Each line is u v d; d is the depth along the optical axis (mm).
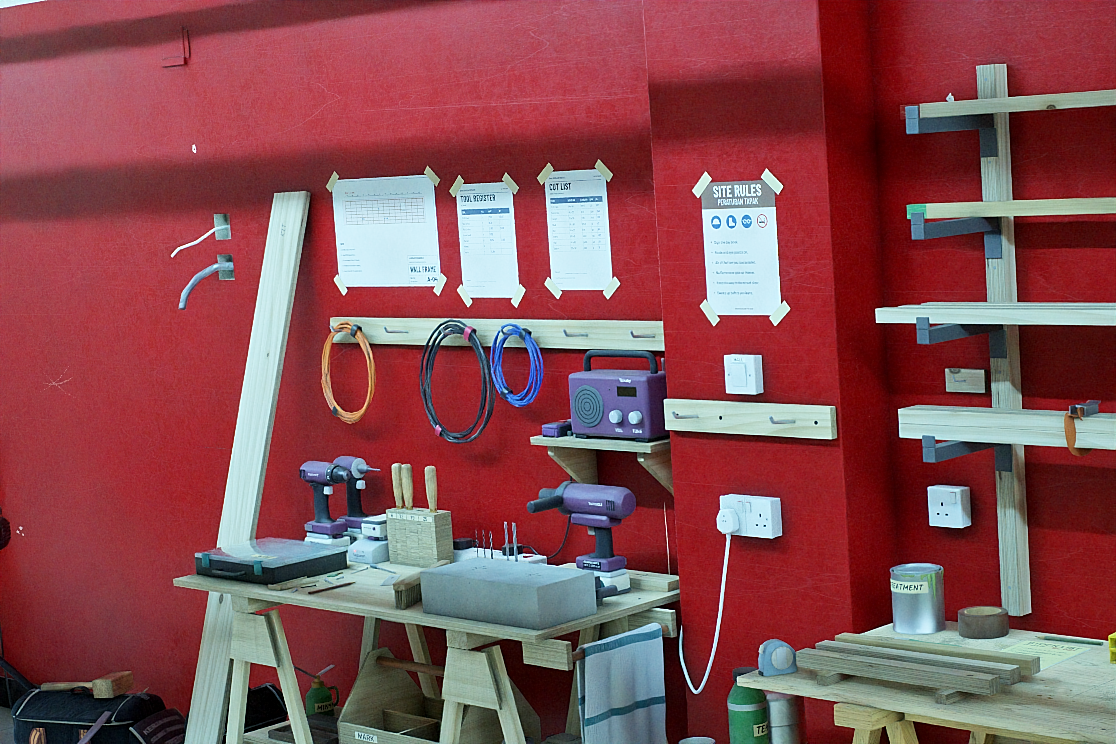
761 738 4583
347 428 6153
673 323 5003
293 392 6303
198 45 6414
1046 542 4588
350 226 6033
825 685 4228
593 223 5387
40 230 7127
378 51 5865
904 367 4787
